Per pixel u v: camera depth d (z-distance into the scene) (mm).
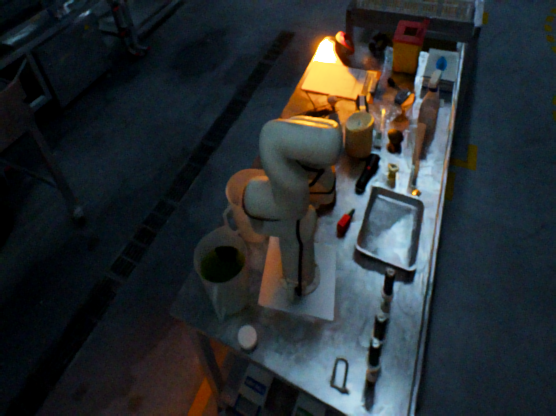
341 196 1443
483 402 1623
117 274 2225
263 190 999
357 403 990
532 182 2360
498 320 1840
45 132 3220
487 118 2778
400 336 1089
